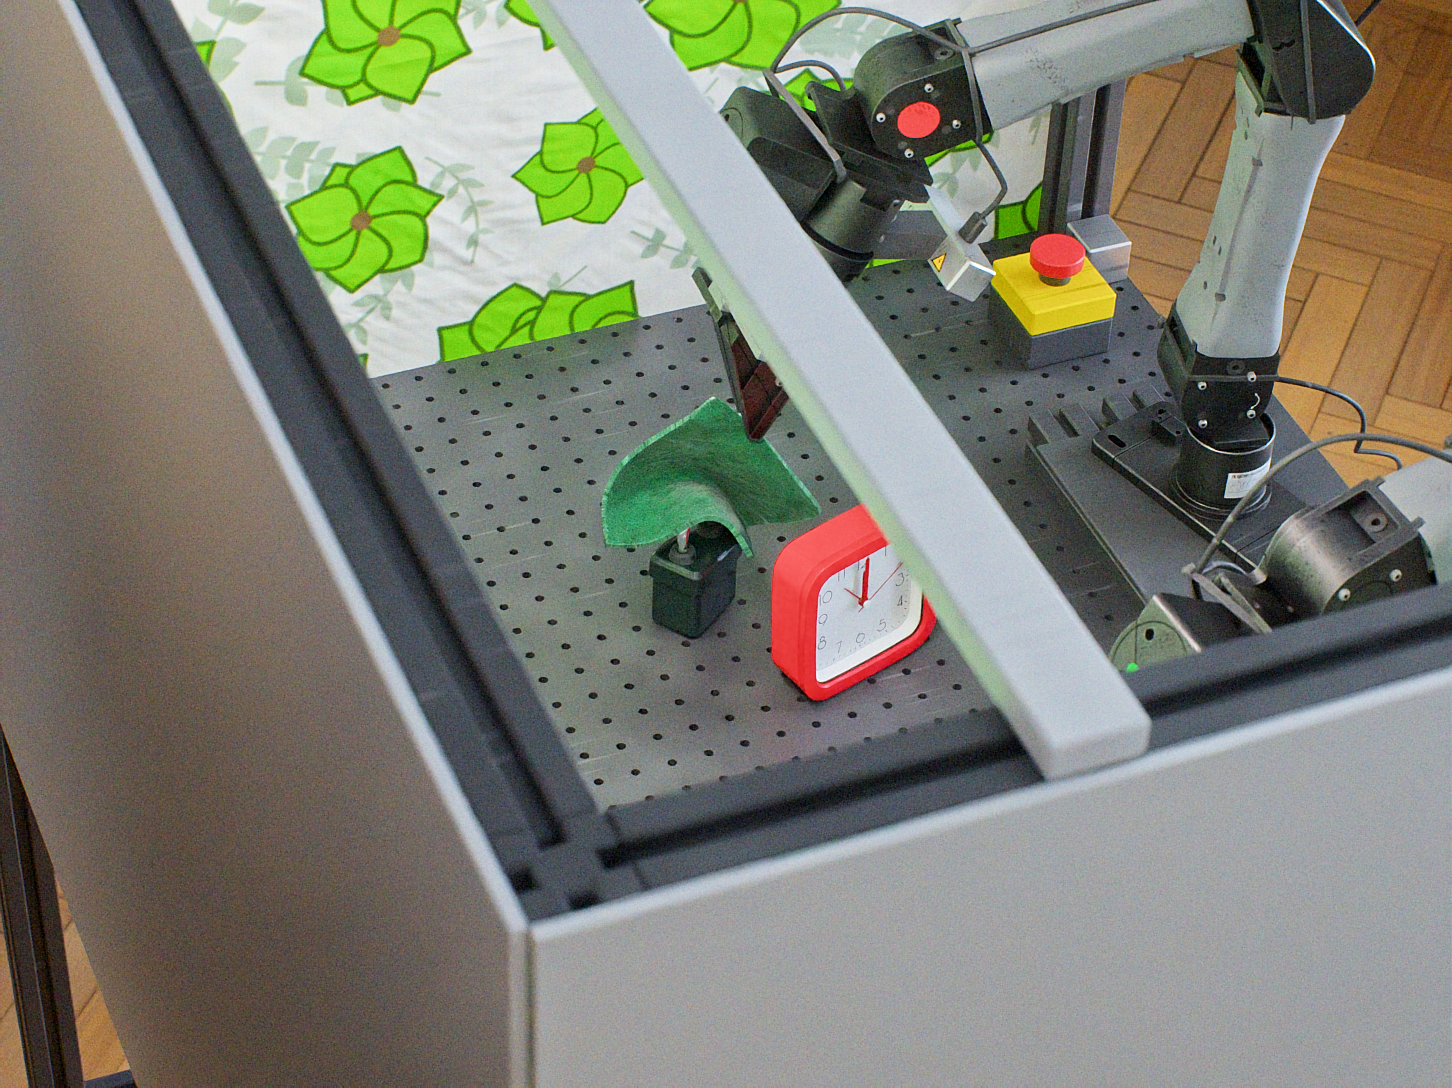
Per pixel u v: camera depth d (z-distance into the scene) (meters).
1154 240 4.228
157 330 1.416
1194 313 2.309
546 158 2.498
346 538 1.220
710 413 2.284
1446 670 1.197
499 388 2.560
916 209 2.261
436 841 1.153
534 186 2.510
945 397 2.575
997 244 2.719
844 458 1.252
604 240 2.568
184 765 1.602
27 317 1.749
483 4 2.392
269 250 1.342
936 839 1.132
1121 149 4.368
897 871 1.135
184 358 1.374
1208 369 2.315
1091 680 1.161
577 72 1.434
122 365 1.513
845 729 2.312
